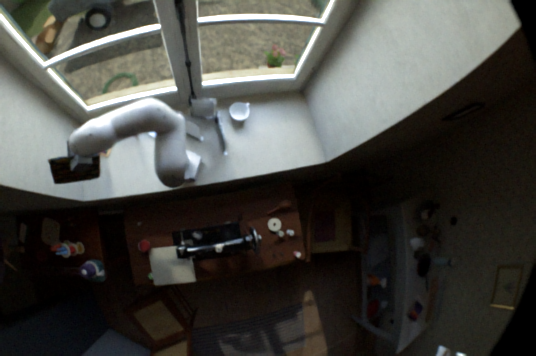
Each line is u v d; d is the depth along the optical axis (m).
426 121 0.497
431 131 0.718
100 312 1.473
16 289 1.261
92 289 1.597
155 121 0.429
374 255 1.373
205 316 1.553
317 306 1.539
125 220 1.071
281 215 1.074
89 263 0.937
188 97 0.951
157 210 1.088
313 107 0.995
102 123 0.430
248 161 0.961
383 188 1.634
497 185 0.333
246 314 1.553
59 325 0.913
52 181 0.693
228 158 0.965
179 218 1.076
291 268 1.667
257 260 1.011
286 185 1.118
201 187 1.012
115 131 0.452
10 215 1.299
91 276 0.881
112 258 1.217
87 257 1.024
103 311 1.534
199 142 0.987
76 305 1.233
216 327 1.513
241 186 1.272
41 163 0.635
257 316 1.541
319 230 1.377
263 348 1.425
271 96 1.056
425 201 0.945
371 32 0.455
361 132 0.661
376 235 1.487
